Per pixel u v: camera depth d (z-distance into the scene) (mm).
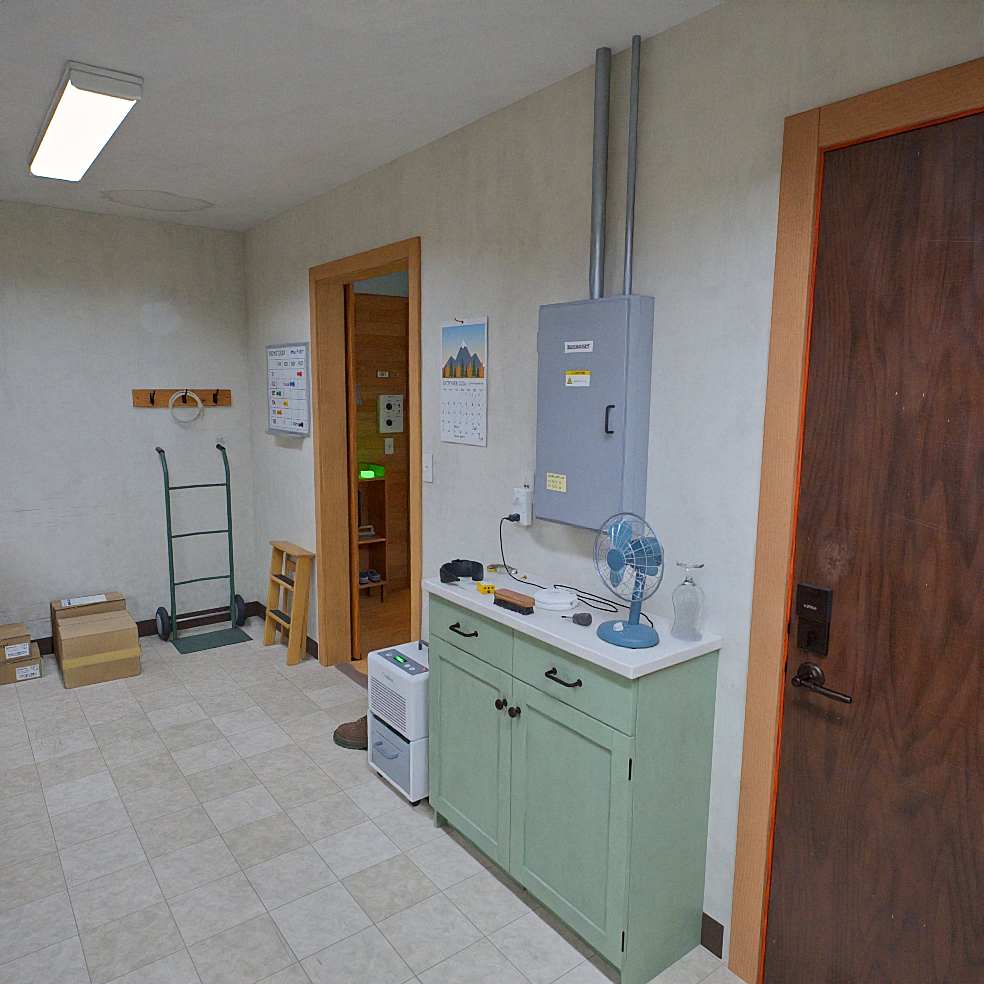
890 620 1537
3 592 3935
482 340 2588
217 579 4628
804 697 1710
